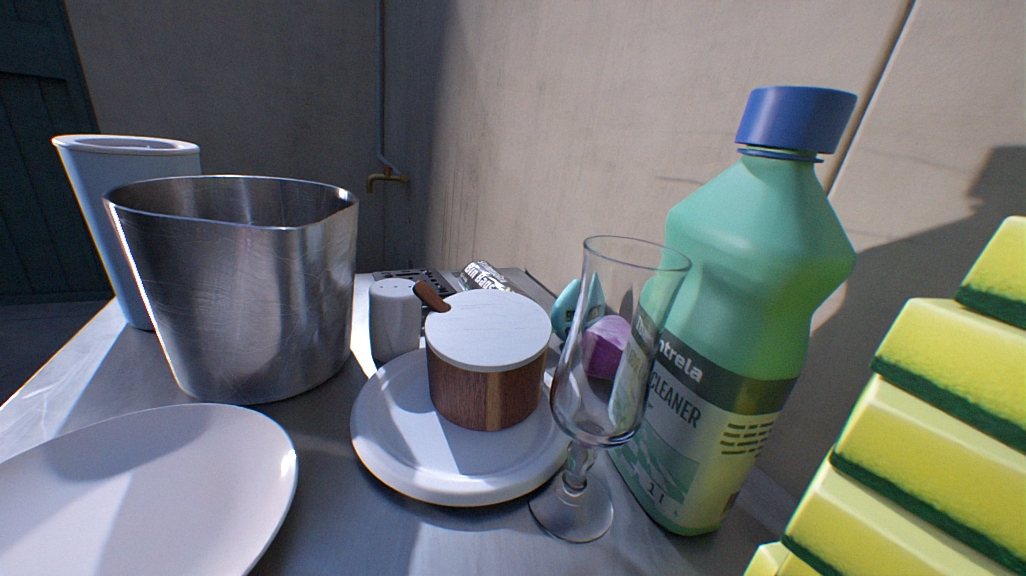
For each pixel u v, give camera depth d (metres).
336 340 0.317
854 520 0.119
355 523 0.218
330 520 0.218
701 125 0.340
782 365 0.186
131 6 1.460
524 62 0.621
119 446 0.233
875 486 0.125
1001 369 0.110
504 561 0.210
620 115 0.431
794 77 0.272
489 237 0.796
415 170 1.386
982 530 0.109
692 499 0.221
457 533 0.220
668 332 0.224
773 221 0.172
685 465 0.217
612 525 0.238
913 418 0.117
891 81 0.226
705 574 0.217
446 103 1.008
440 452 0.271
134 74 1.536
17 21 1.401
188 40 1.562
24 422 0.251
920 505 0.118
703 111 0.338
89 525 0.193
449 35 0.953
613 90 0.439
